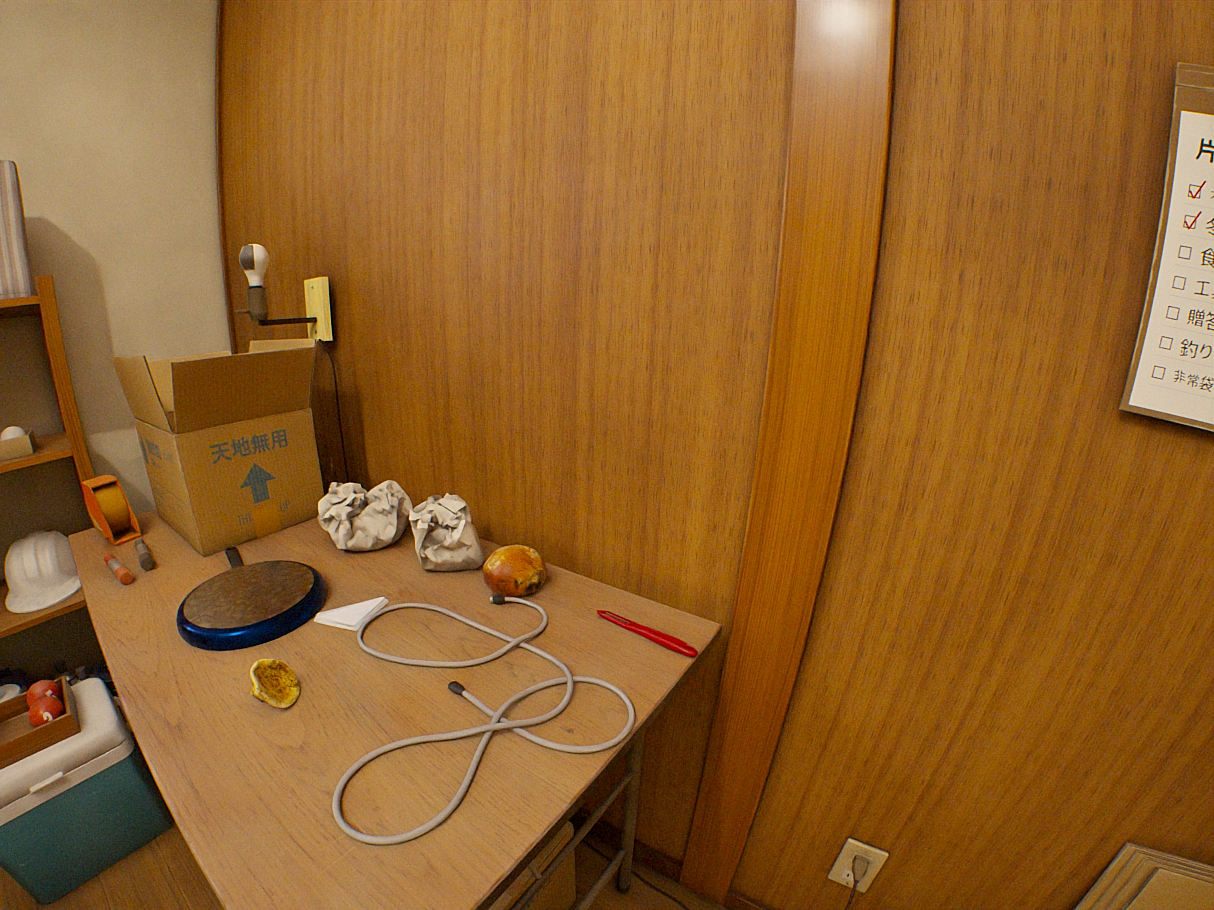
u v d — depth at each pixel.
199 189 1.226
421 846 0.367
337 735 0.468
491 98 0.676
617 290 0.677
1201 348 0.331
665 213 0.604
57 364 0.815
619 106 0.581
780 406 0.594
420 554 0.778
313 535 0.917
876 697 0.653
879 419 0.549
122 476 1.271
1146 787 0.465
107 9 0.795
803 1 0.413
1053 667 0.508
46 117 0.797
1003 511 0.500
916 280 0.479
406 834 0.369
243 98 1.081
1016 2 0.321
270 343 1.002
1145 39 0.273
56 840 0.710
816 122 0.460
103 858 0.803
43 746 0.717
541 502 0.885
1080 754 0.509
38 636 1.103
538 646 0.644
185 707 0.466
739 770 0.810
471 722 0.509
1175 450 0.380
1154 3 0.254
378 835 0.370
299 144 0.983
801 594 0.654
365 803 0.398
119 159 0.999
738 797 0.832
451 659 0.605
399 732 0.484
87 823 0.773
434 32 0.686
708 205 0.571
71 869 0.736
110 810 0.820
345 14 0.779
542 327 0.766
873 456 0.566
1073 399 0.427
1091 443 0.428
